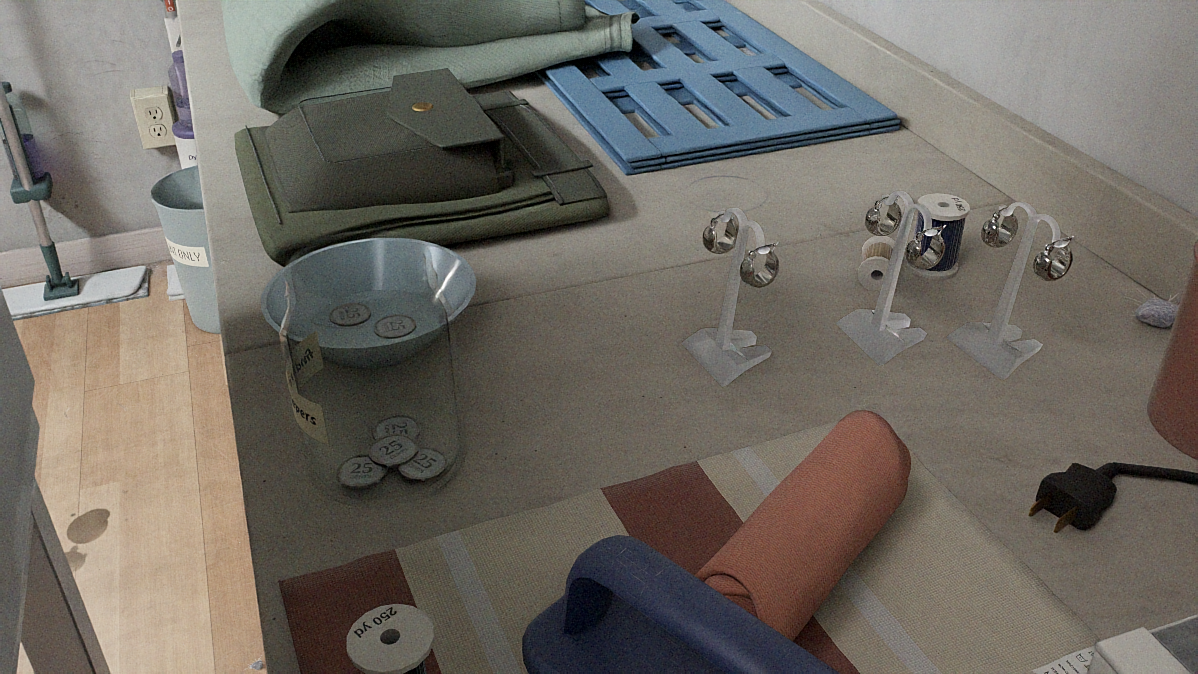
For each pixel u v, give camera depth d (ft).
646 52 3.271
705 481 1.732
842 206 2.520
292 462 1.792
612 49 3.168
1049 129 2.461
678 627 1.166
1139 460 1.773
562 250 2.365
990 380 1.958
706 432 1.845
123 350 7.451
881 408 1.894
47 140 7.748
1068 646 1.452
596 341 2.074
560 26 3.134
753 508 1.677
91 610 5.530
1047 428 1.844
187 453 6.542
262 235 2.270
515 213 2.409
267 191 2.428
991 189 2.584
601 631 1.335
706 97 2.948
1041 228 2.423
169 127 7.823
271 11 2.907
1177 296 2.133
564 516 1.669
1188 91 2.087
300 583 1.559
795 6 3.295
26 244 8.074
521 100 2.926
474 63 3.075
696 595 1.189
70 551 5.873
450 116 2.533
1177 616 1.503
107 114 7.793
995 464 1.769
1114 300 2.174
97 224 8.174
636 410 1.897
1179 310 1.764
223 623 5.450
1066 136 2.415
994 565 1.572
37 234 8.064
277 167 2.502
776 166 2.701
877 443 1.567
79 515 6.107
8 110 7.252
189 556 5.835
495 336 2.092
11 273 8.108
